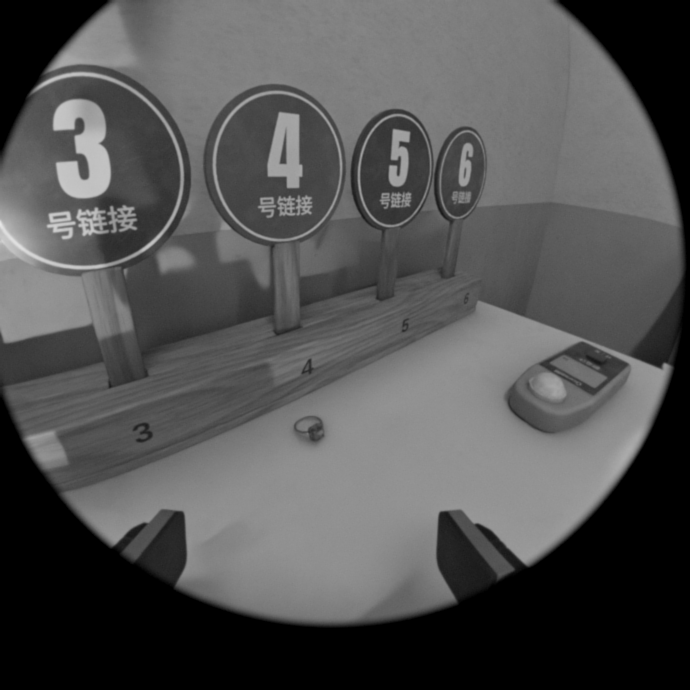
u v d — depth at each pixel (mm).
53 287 199
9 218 123
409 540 141
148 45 193
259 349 222
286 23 248
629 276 664
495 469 180
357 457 191
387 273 308
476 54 421
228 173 186
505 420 220
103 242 154
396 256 309
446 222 484
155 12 188
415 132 278
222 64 229
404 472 181
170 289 254
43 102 118
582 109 676
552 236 800
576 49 641
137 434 166
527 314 893
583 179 713
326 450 196
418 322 321
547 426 203
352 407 234
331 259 356
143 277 238
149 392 172
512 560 66
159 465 176
